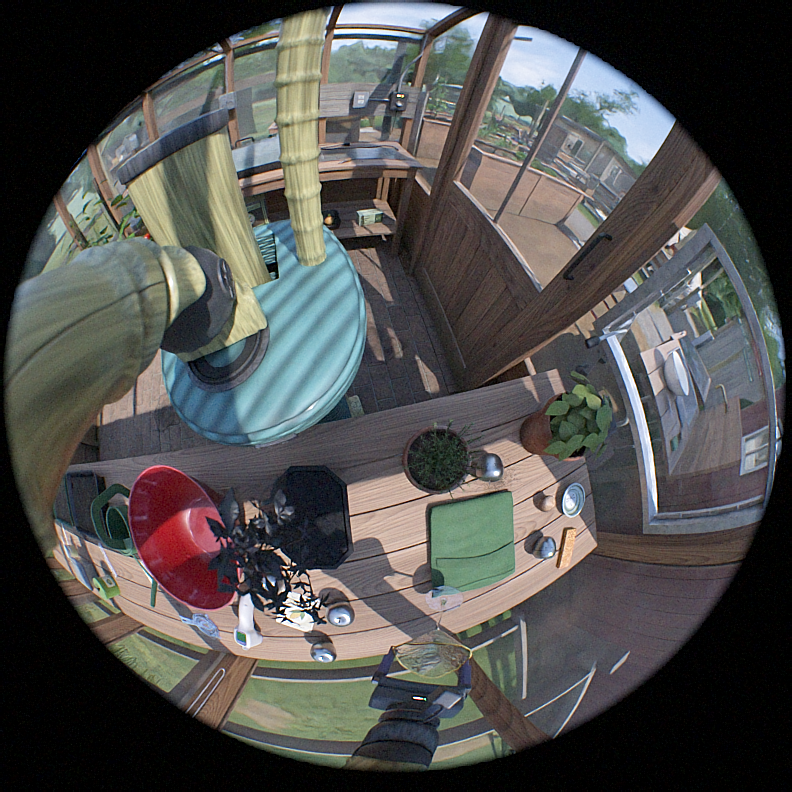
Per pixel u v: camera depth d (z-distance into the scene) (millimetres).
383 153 987
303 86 80
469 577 403
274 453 456
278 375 280
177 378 255
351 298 330
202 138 88
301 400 276
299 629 323
